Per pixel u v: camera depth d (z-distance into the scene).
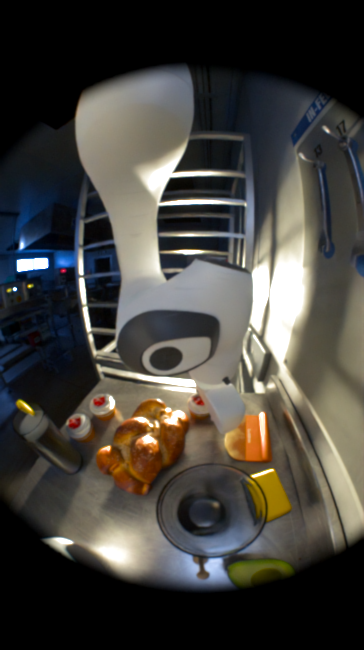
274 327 0.436
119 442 0.198
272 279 0.454
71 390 1.265
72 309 2.073
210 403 0.229
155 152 0.063
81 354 1.999
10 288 0.840
